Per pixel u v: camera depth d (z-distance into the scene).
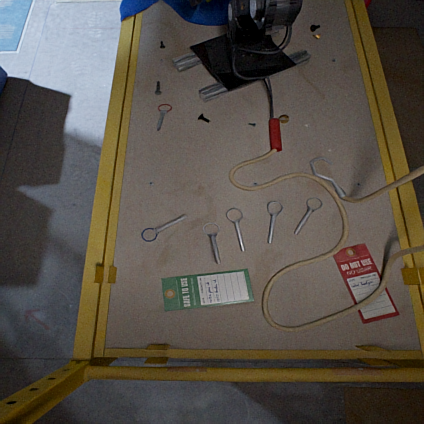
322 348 0.579
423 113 1.656
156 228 0.659
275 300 0.611
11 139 1.632
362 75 0.806
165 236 0.660
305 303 0.608
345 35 0.858
